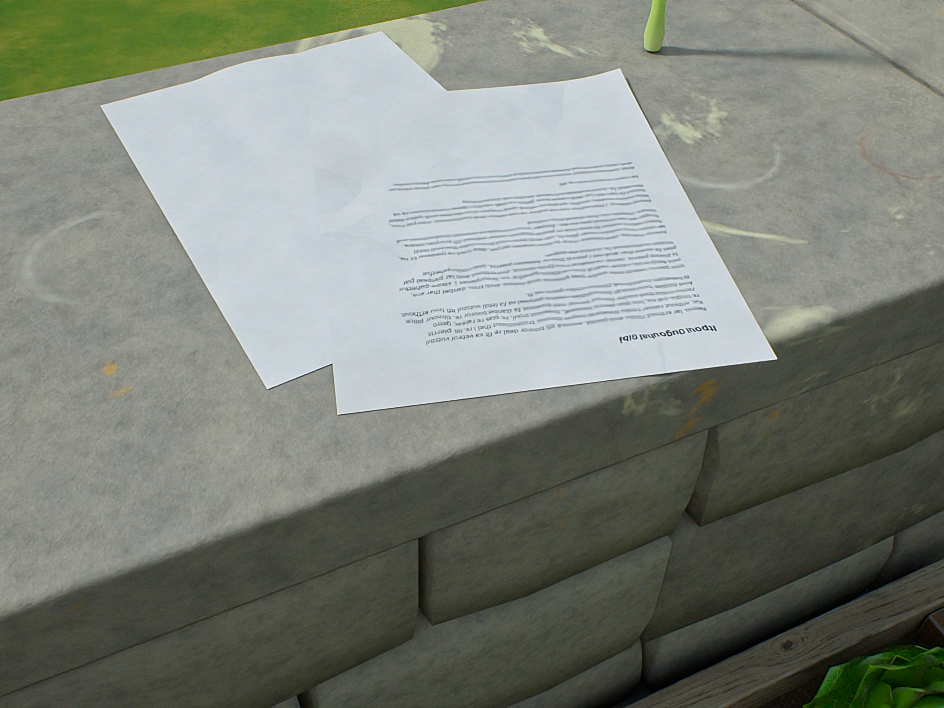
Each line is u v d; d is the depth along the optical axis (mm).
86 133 608
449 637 562
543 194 558
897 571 840
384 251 520
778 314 486
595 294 497
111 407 443
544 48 686
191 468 417
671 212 546
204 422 436
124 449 425
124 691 447
